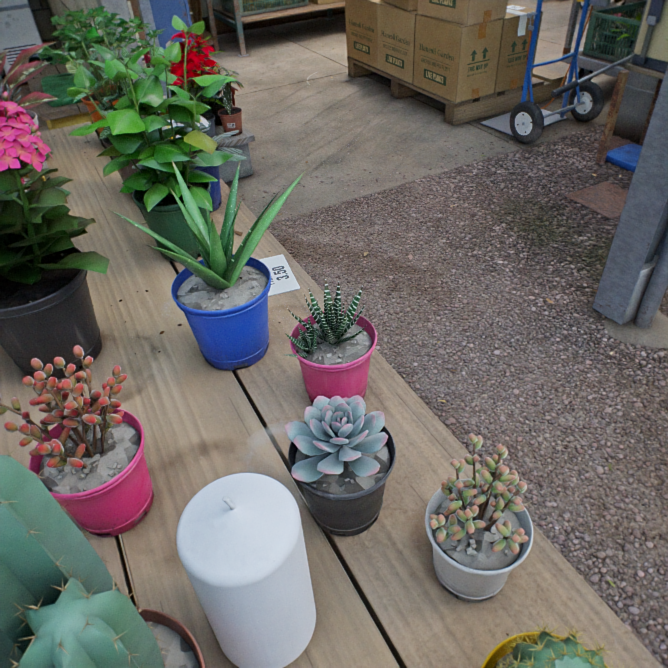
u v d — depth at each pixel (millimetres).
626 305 1680
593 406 1496
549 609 389
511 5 3047
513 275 1971
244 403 554
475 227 2233
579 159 2655
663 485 1301
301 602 342
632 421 1450
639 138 2728
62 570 205
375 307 1875
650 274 1633
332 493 393
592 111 2912
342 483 397
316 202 2462
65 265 535
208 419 541
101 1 1972
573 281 1925
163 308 682
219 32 5035
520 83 3110
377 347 1715
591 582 1141
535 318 1786
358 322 538
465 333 1749
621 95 2410
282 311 663
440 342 1721
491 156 2722
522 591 399
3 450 525
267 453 506
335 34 4791
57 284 550
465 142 2875
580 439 1411
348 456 381
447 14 2824
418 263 2062
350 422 393
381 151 2847
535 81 3180
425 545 430
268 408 547
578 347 1670
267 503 314
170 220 708
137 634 220
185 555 300
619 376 1572
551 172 2565
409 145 2885
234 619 316
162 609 404
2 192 437
